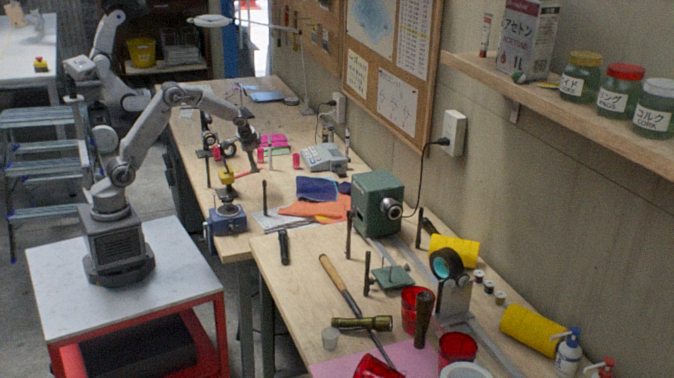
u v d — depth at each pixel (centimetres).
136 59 543.7
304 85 310.7
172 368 210.2
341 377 132.6
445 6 175.7
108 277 192.8
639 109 102.2
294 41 296.6
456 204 186.3
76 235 330.4
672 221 113.6
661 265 117.4
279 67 349.6
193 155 250.4
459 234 187.3
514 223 159.9
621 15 117.6
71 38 551.2
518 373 132.5
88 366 199.1
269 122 286.6
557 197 142.6
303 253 176.3
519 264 160.5
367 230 178.8
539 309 155.3
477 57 147.1
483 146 168.1
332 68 262.6
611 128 106.1
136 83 573.0
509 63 133.5
